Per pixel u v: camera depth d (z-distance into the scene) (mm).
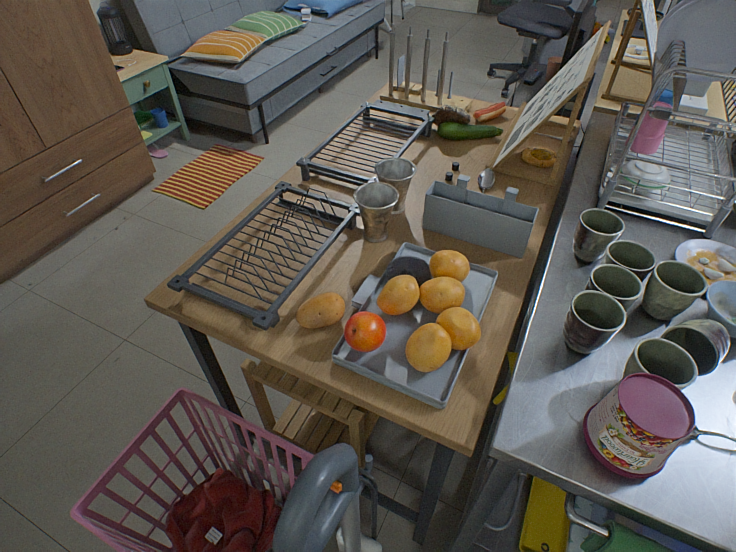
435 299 804
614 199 1026
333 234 974
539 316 812
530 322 803
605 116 1369
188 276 892
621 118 1270
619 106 1418
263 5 3227
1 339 1753
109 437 1469
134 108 2865
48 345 1732
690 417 556
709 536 558
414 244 1012
